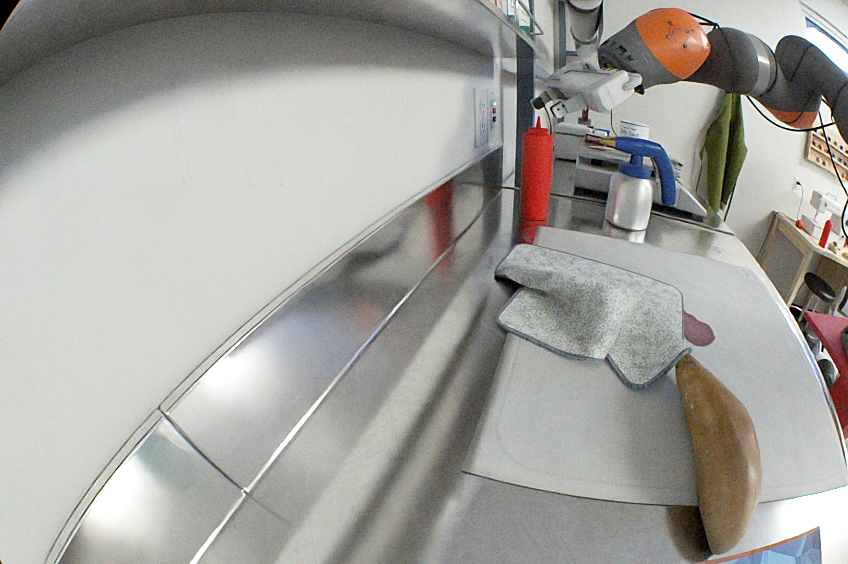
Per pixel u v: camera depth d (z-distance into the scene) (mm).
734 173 1276
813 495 105
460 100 451
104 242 94
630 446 212
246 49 135
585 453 214
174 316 143
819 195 882
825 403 172
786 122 320
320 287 245
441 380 287
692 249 484
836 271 1008
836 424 144
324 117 220
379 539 171
